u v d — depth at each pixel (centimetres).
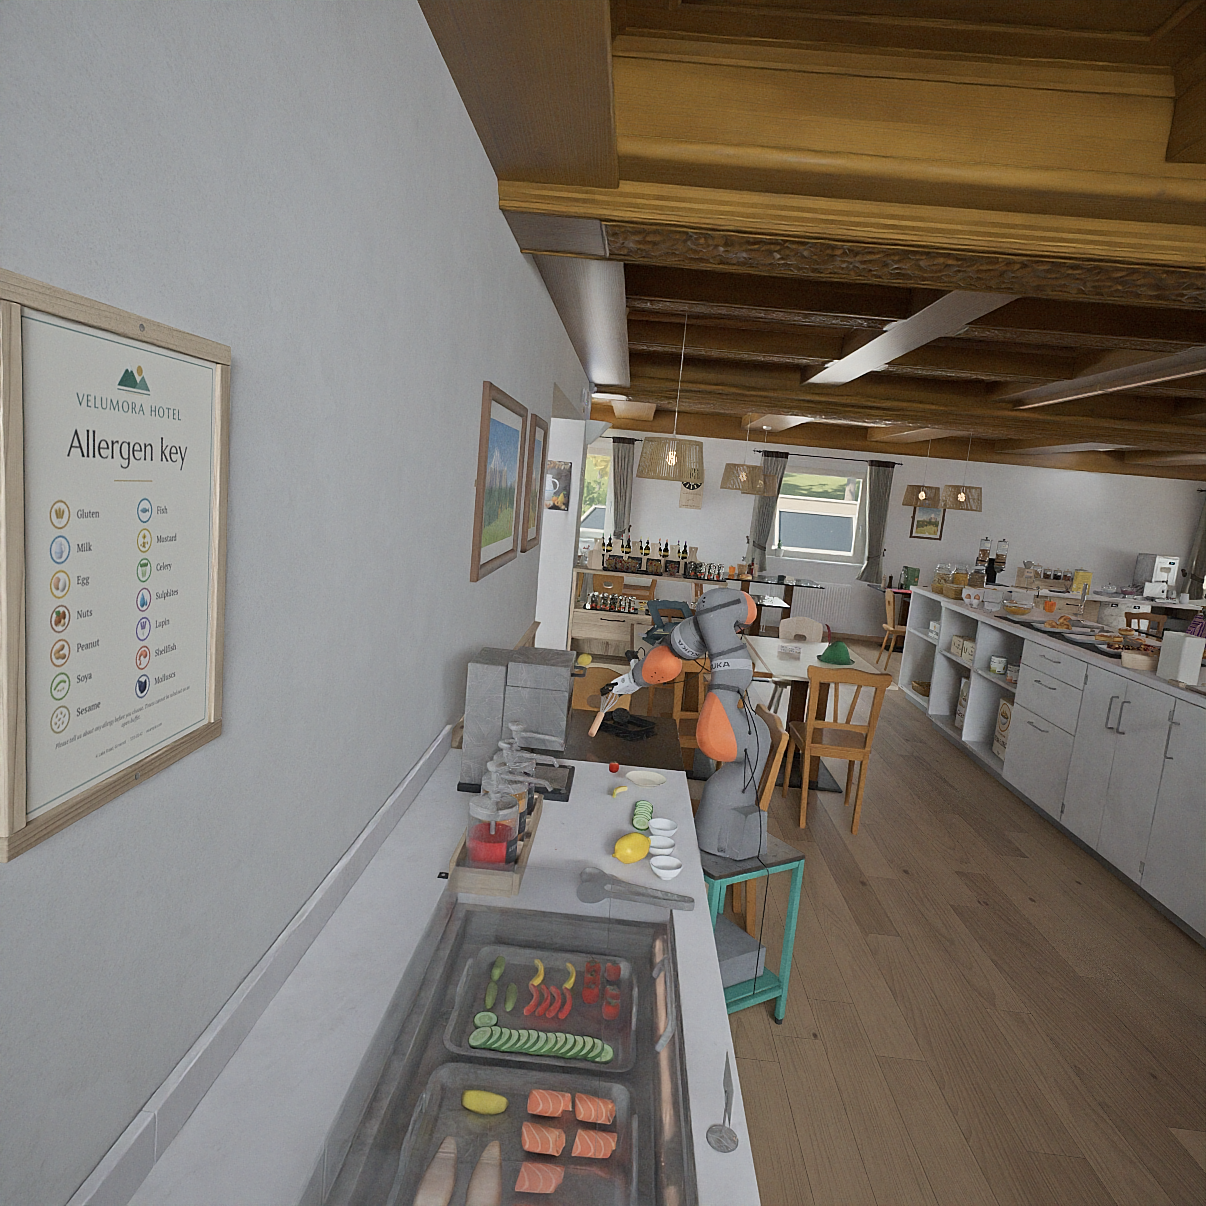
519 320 307.0
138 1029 92.3
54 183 67.4
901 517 1044.5
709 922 158.3
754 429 1018.6
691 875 176.8
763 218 244.8
